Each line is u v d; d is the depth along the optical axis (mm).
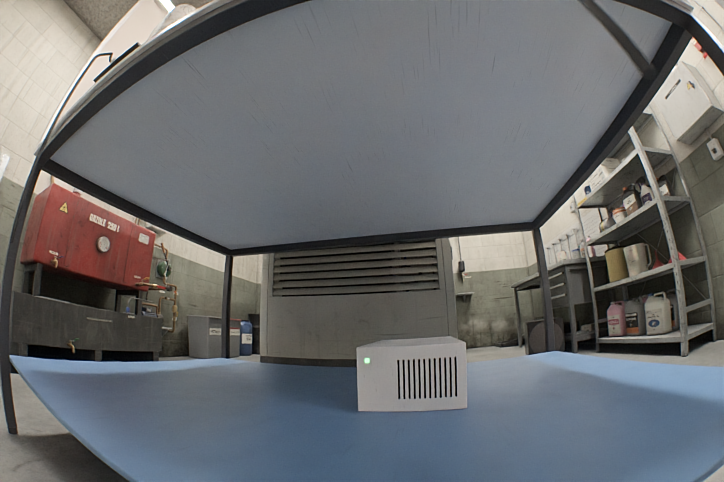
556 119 530
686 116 786
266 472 242
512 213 1097
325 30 357
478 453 274
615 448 177
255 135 605
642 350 1311
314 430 398
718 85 503
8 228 902
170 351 2616
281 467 259
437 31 357
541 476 184
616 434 204
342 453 310
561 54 353
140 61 304
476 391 596
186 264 3091
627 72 336
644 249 1407
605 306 2123
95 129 452
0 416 232
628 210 1422
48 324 878
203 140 594
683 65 653
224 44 352
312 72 443
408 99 519
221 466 237
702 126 725
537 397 453
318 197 942
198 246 3348
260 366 1142
